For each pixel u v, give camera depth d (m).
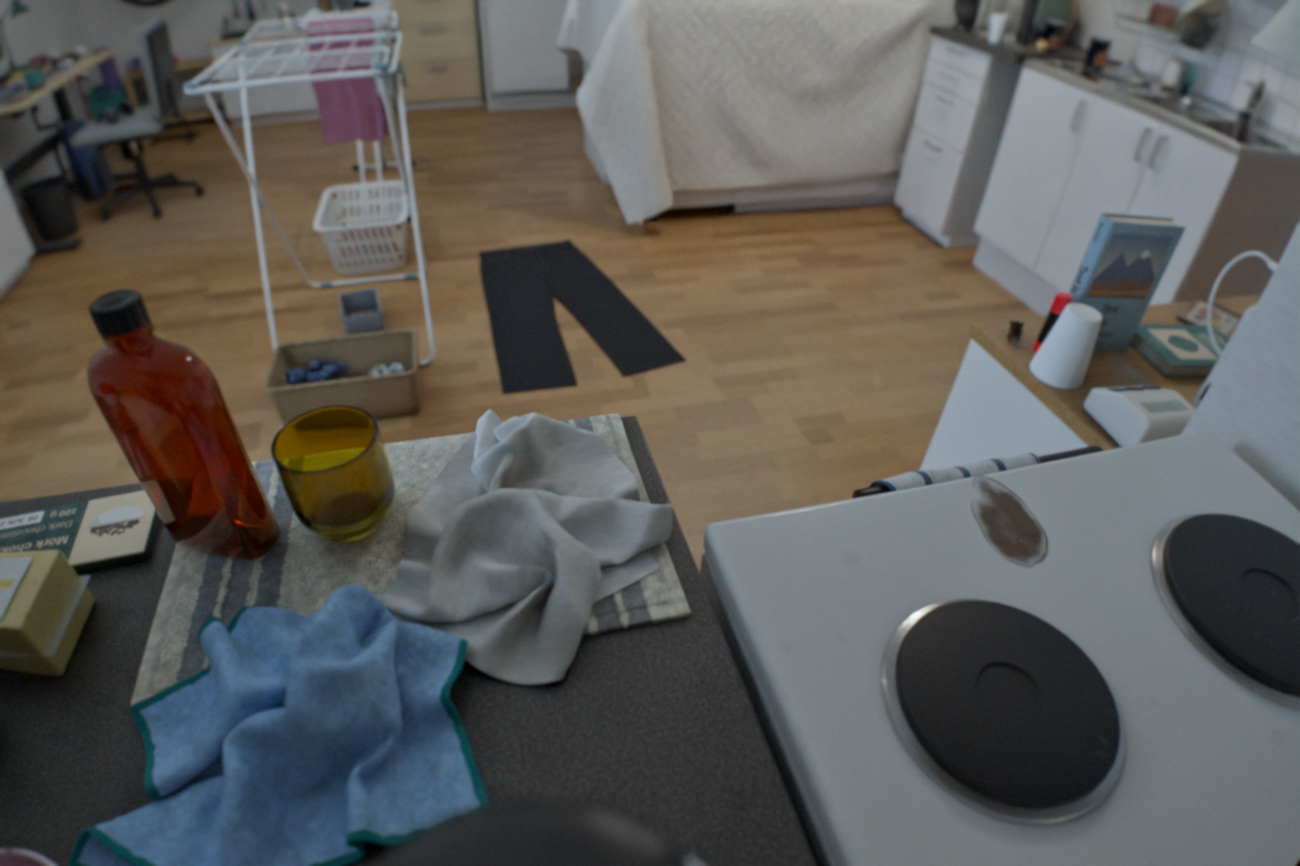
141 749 0.388
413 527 0.515
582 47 3.507
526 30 4.491
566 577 0.462
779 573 0.493
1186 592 0.466
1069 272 2.435
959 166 2.885
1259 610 0.451
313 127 4.452
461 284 2.733
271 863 0.341
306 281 2.619
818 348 2.432
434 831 0.171
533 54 4.601
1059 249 2.463
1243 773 0.367
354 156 3.961
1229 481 0.579
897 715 0.404
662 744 0.411
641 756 0.404
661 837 0.173
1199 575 0.478
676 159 3.047
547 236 3.110
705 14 2.677
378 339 2.135
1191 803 0.356
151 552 0.509
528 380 2.227
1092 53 2.383
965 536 0.524
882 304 2.700
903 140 3.246
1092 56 2.387
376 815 0.360
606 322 2.526
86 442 1.934
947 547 0.515
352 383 1.936
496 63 4.579
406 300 2.623
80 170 3.338
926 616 0.451
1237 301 1.223
